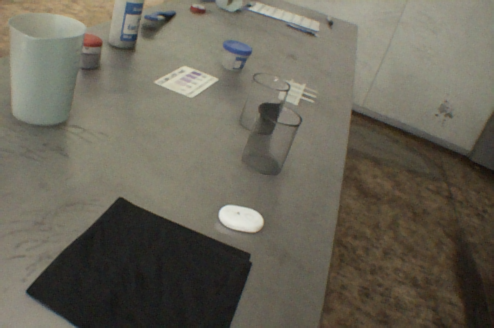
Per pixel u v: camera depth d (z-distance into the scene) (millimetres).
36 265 443
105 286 434
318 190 680
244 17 1609
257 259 519
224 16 1552
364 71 3434
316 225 600
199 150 709
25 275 429
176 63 1029
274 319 445
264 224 579
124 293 431
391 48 3267
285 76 1119
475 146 3234
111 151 654
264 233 563
